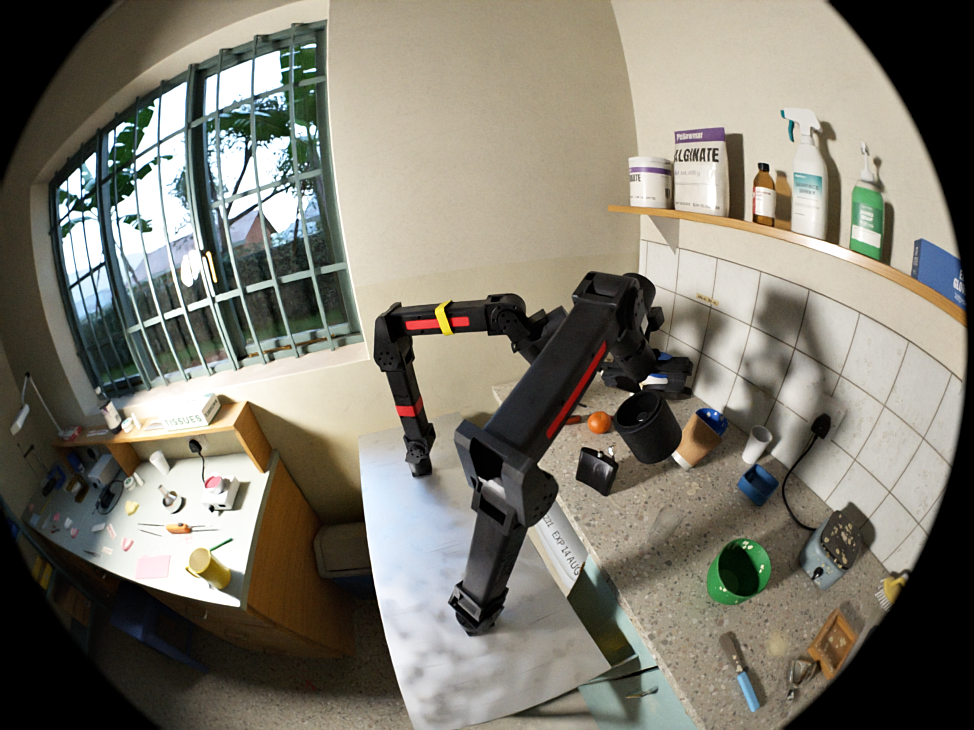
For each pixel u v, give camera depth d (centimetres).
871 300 22.0
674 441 42.1
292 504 90.0
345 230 72.9
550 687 26.2
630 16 51.4
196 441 78.3
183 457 82.7
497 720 49.5
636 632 30.8
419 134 67.2
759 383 56.8
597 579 45.2
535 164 77.7
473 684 28.4
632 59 63.3
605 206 88.0
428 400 100.0
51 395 44.8
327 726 39.2
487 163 74.7
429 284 84.9
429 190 74.3
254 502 69.3
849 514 22.0
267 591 52.2
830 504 29.1
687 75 48.6
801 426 42.7
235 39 40.9
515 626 38.7
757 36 20.4
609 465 54.1
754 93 32.9
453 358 96.1
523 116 70.7
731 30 25.8
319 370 86.1
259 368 89.4
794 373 45.3
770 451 52.3
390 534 60.0
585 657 30.3
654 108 66.9
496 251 85.8
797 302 42.5
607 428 73.5
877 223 13.5
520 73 64.5
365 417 96.6
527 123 71.9
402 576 50.0
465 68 61.1
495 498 28.8
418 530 61.0
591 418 75.5
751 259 54.7
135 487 61.8
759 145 39.8
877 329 20.7
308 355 95.2
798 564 23.9
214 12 26.9
